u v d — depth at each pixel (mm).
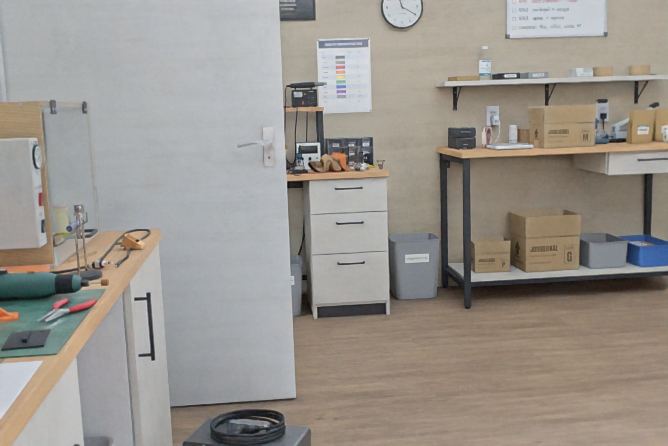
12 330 1255
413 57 4672
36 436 1021
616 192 4923
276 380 3054
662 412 2825
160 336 2275
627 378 3180
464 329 3951
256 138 2908
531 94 4776
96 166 2865
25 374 1043
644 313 4127
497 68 4732
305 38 4593
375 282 4225
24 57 2785
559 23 4720
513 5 4676
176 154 2888
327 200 4133
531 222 4468
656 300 4381
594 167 4468
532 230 4483
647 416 2795
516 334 3835
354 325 4093
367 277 4217
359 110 4681
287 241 2977
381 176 4121
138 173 2884
